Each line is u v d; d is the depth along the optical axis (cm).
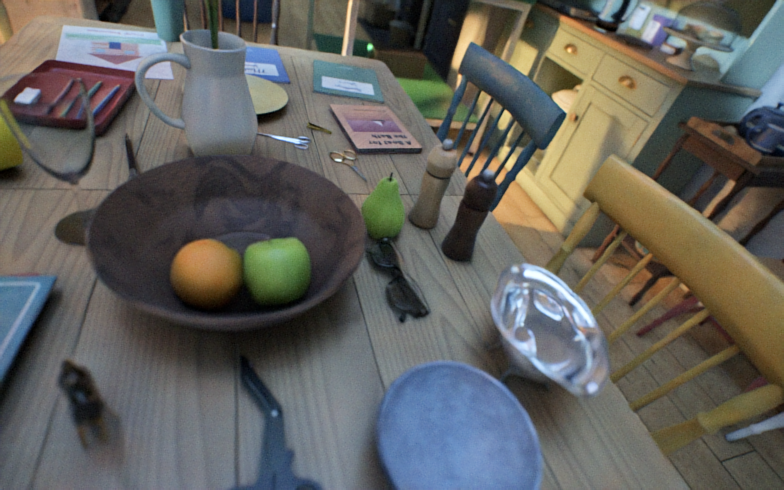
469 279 60.0
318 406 40.7
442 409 41.1
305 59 115.2
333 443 38.3
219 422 37.5
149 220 47.7
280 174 56.2
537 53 231.4
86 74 79.3
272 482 33.9
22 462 32.1
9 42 84.2
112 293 45.2
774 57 159.1
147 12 335.2
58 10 205.7
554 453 42.4
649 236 64.7
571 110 208.7
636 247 183.8
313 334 46.9
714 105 167.0
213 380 40.3
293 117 86.8
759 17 168.2
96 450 33.8
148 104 57.2
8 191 53.2
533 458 35.4
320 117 89.6
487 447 39.1
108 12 281.4
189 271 40.1
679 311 155.4
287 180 56.3
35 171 57.1
